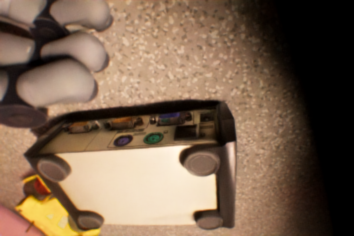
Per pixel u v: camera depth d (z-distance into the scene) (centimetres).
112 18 6.9
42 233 28.1
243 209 20.6
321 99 105.9
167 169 11.2
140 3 10.8
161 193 12.4
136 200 13.0
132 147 10.7
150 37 11.8
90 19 6.2
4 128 16.7
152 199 12.8
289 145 15.6
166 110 14.6
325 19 62.6
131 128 12.7
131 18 11.3
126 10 11.1
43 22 6.0
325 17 62.2
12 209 25.0
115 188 12.5
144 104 14.4
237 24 11.1
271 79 12.7
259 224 22.1
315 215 20.7
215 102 13.9
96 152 10.9
